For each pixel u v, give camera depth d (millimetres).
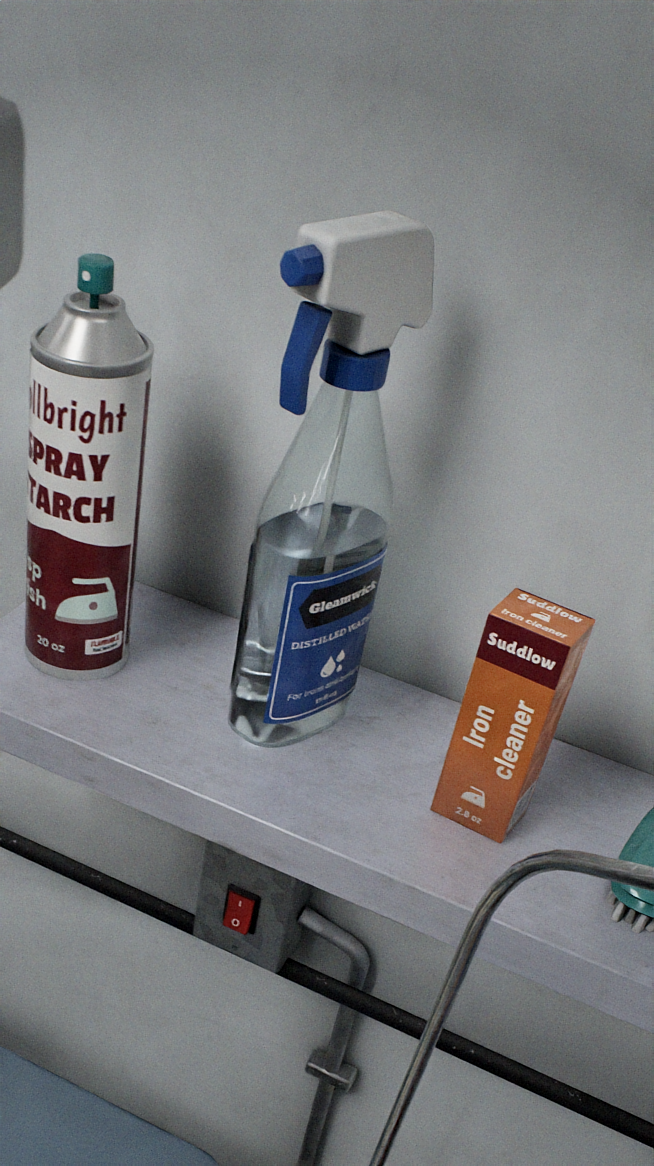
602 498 697
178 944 1076
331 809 718
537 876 694
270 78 657
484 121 622
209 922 974
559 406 681
